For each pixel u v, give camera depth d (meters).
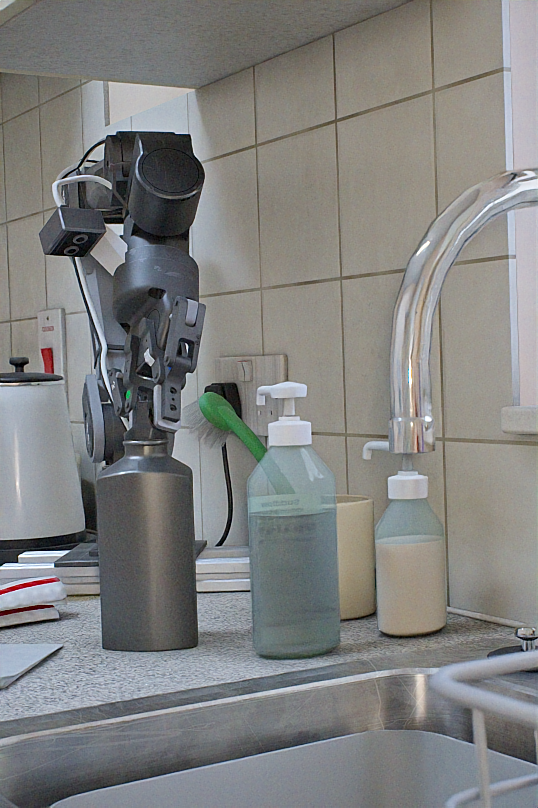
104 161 1.256
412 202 1.214
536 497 1.091
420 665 0.975
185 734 0.877
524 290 1.116
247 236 1.466
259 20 1.255
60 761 0.833
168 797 0.838
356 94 1.280
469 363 1.155
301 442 1.027
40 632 1.162
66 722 0.848
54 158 1.918
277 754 0.883
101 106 1.774
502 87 1.104
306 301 1.371
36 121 1.969
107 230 1.163
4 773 0.812
